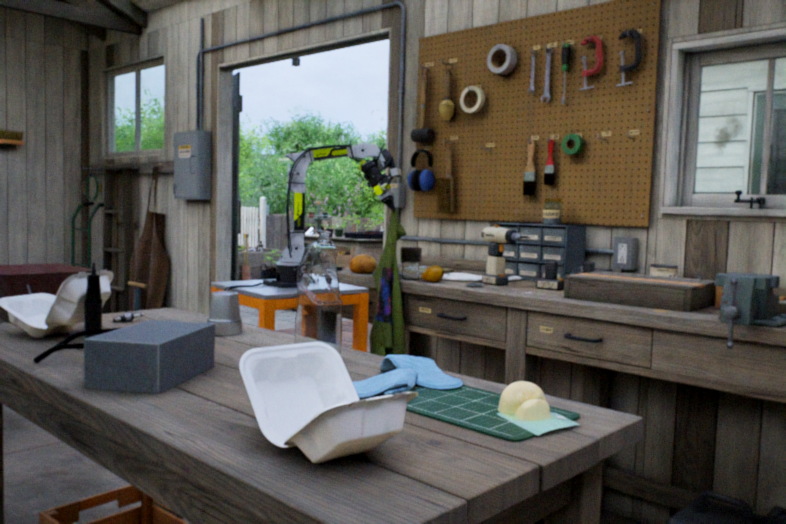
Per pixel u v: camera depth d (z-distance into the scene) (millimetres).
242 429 937
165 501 976
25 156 5424
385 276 2512
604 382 2595
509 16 2913
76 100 5673
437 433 944
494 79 2945
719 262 2369
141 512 1791
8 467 2945
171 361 1131
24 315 1560
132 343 1098
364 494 737
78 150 5713
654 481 2500
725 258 2355
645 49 2495
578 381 2749
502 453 880
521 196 2873
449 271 2933
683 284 1964
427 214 3227
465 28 3072
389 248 2520
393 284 2514
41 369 1232
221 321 1589
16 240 5419
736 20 2306
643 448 2575
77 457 3082
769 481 2284
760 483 2303
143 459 1017
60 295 1447
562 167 2738
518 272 2719
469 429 963
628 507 2623
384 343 2493
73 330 1604
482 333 2294
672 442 2500
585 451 912
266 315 2219
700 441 2432
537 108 2807
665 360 1878
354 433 766
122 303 5447
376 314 2531
